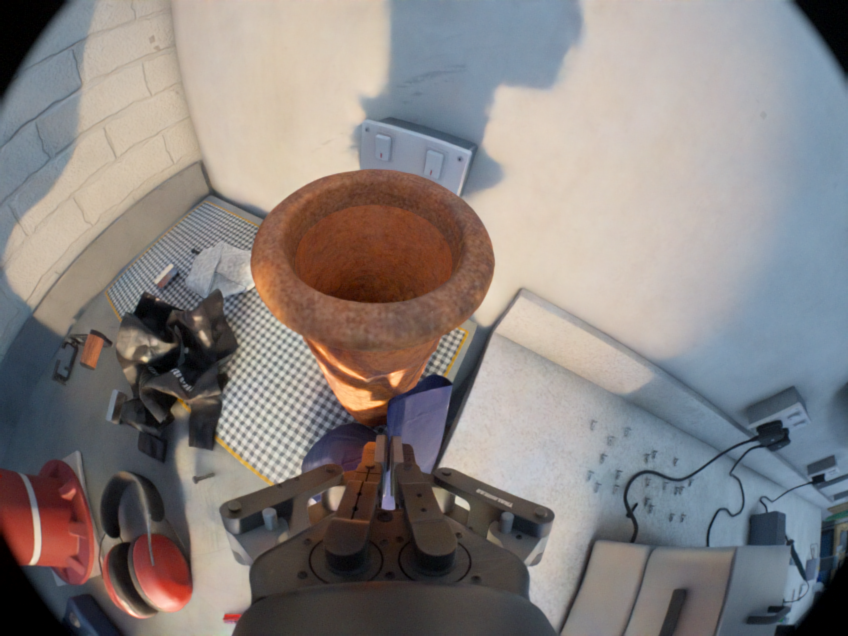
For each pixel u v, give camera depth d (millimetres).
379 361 117
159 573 104
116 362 254
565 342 376
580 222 256
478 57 174
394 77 215
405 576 52
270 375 323
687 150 143
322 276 154
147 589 81
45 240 144
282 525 69
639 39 100
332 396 328
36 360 149
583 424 369
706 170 143
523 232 301
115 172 247
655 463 343
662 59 102
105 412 209
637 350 340
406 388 180
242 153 382
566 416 372
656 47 97
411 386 188
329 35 188
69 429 160
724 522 266
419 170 250
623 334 334
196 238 421
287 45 204
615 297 300
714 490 313
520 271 346
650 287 262
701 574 92
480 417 351
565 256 297
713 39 60
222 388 272
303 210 111
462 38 163
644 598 126
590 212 242
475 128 232
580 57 138
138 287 332
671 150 153
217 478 233
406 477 106
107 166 223
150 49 162
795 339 154
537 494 301
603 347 346
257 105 290
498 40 155
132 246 348
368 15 163
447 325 90
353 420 317
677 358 307
